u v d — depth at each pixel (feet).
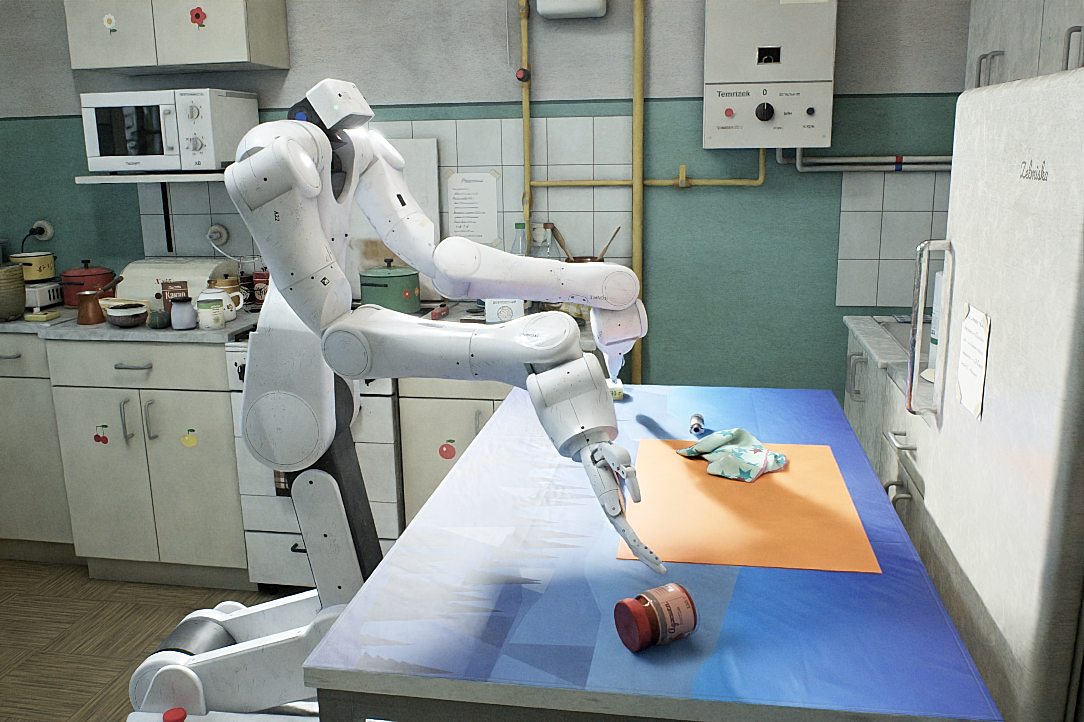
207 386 8.970
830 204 9.423
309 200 4.255
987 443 4.168
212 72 10.213
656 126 9.540
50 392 9.627
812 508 4.724
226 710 5.490
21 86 10.643
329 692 3.413
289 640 5.338
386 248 10.130
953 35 8.865
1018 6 7.013
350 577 5.327
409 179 9.938
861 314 9.621
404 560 4.224
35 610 9.239
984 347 4.220
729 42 8.513
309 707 5.916
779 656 3.377
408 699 3.361
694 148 9.526
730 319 9.866
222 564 9.411
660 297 9.940
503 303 8.579
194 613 6.048
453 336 4.154
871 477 5.158
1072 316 3.261
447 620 3.681
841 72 9.117
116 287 10.153
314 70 10.013
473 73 9.732
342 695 3.406
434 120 9.904
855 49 9.046
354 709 3.411
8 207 11.031
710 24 8.505
